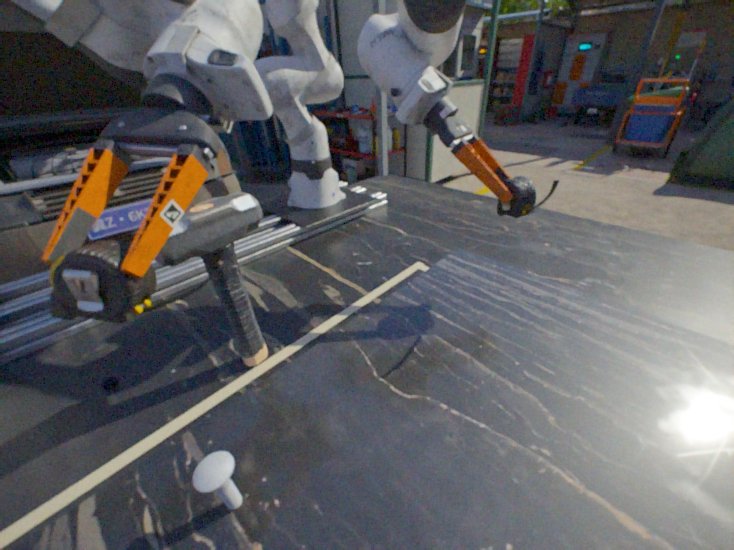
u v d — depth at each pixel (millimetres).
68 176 1702
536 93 7542
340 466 371
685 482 347
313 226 893
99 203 305
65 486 364
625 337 534
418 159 3436
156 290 660
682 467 360
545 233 879
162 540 316
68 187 1789
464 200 1117
